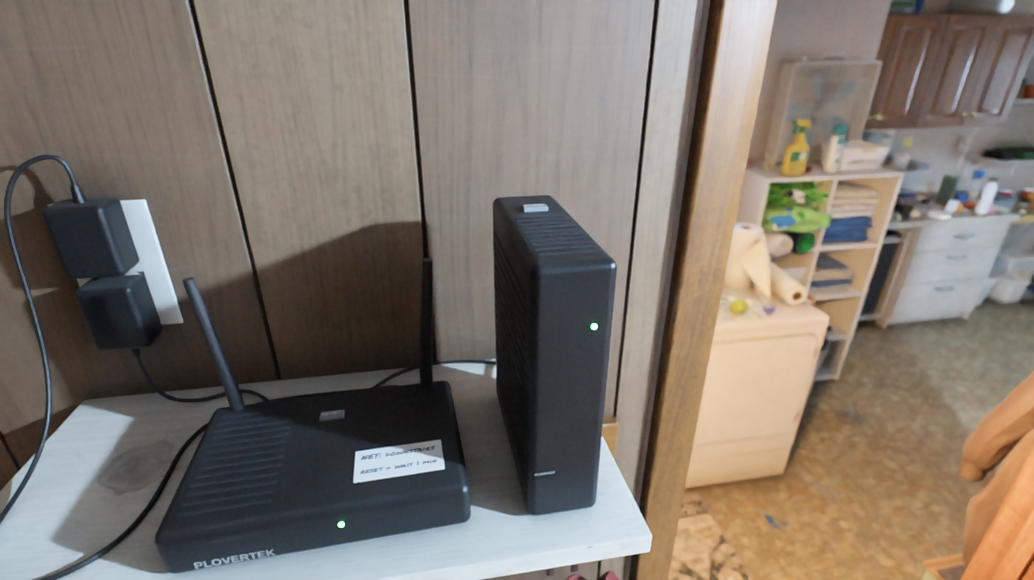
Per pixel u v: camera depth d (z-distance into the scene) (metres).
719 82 0.452
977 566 1.129
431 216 0.471
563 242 0.308
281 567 0.329
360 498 0.332
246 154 0.423
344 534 0.334
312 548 0.334
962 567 1.623
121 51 0.379
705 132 0.469
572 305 0.291
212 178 0.426
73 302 0.448
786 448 2.485
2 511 0.364
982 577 1.121
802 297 2.245
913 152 4.023
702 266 0.531
